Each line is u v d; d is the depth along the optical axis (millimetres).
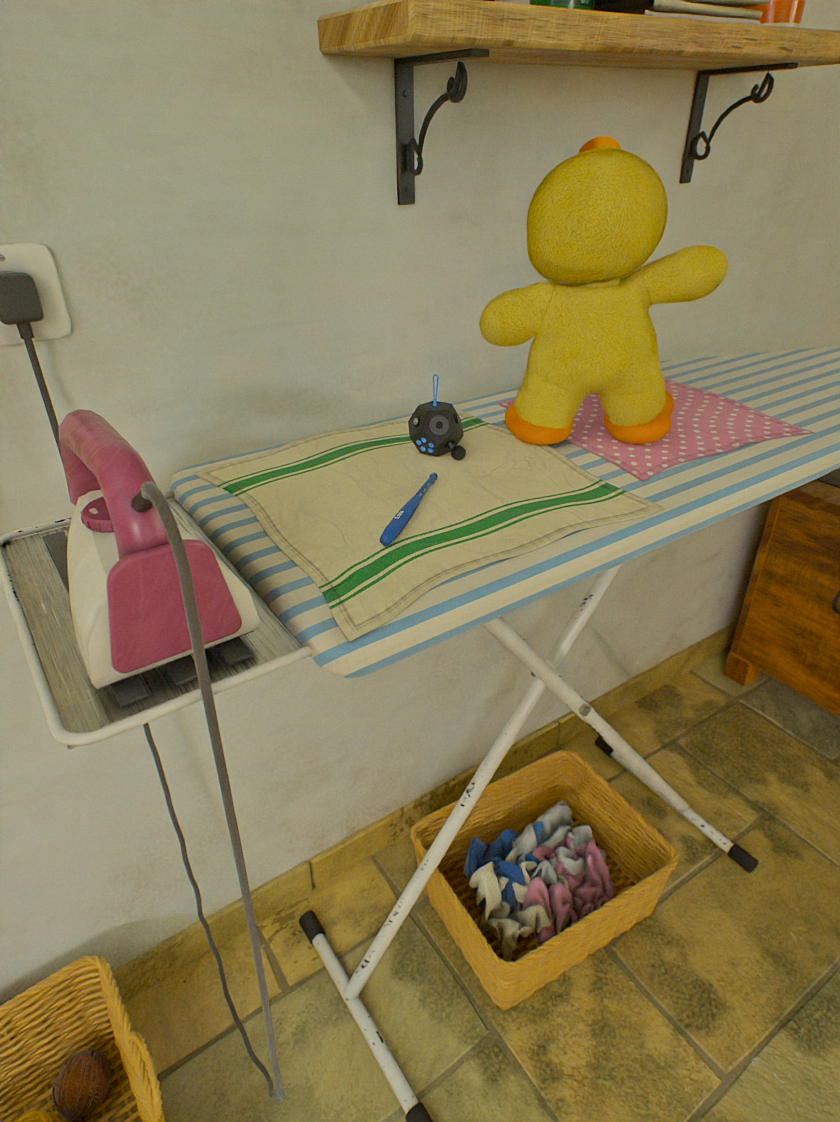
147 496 394
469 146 847
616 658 1583
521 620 1316
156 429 777
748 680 1736
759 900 1266
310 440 797
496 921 1157
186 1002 1125
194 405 790
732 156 1108
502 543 597
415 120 796
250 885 1197
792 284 1347
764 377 986
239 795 1091
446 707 1299
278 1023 1097
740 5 832
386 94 766
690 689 1734
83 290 682
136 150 659
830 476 1499
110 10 608
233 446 837
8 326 653
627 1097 1014
